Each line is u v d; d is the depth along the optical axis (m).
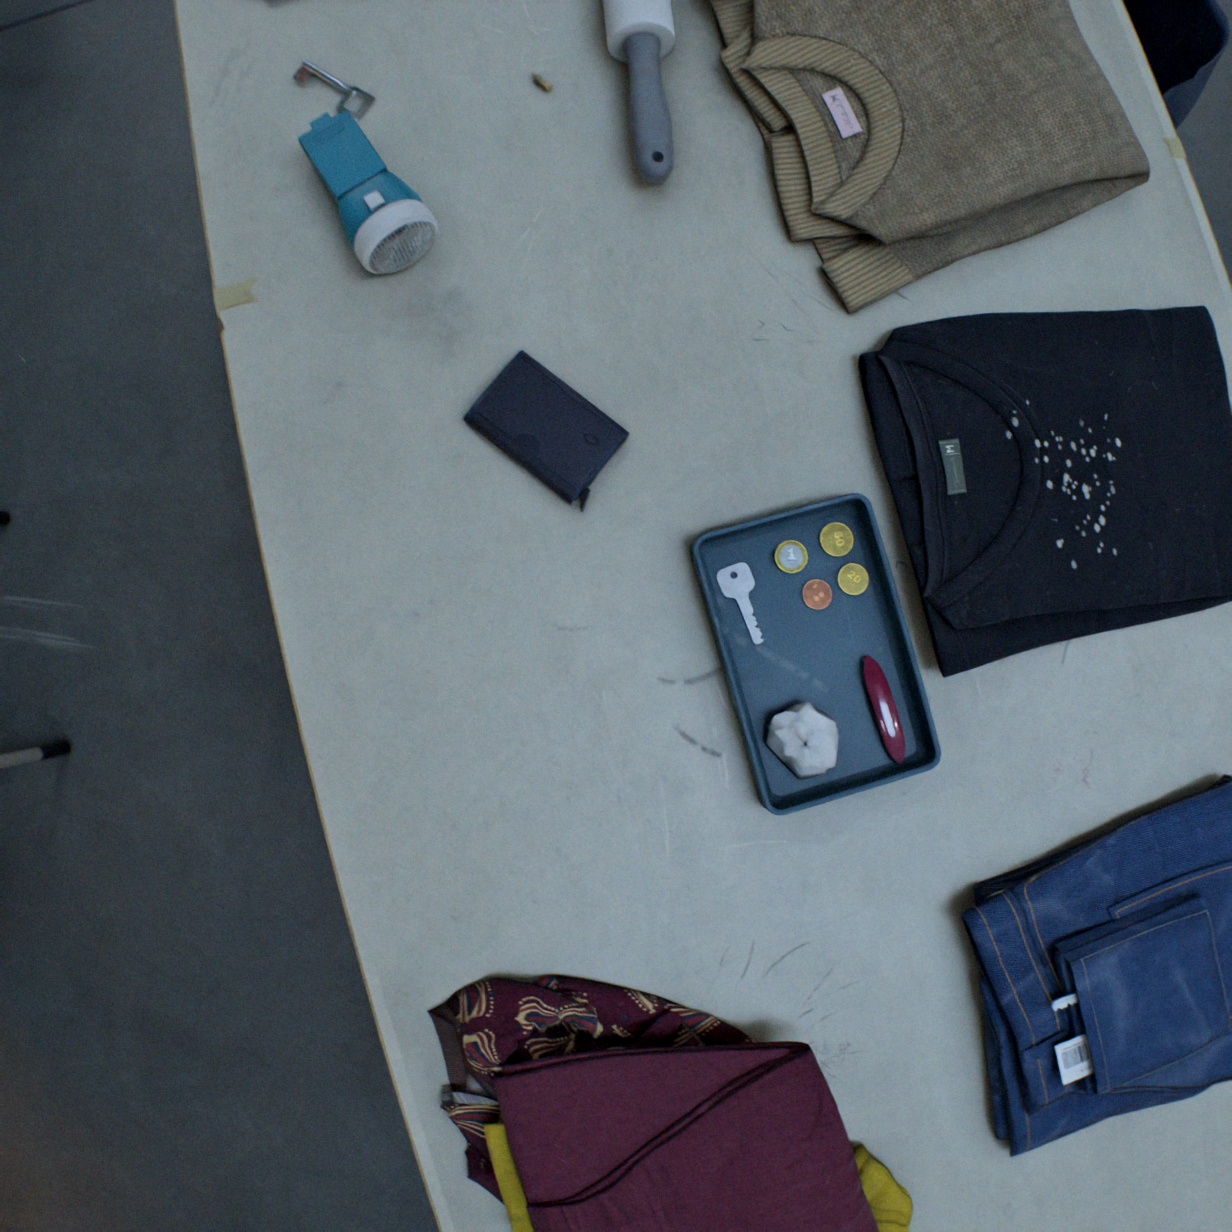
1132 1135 0.643
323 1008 1.369
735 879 0.649
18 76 1.431
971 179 0.625
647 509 0.660
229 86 0.672
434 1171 0.638
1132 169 0.640
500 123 0.672
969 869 0.651
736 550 0.655
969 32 0.641
